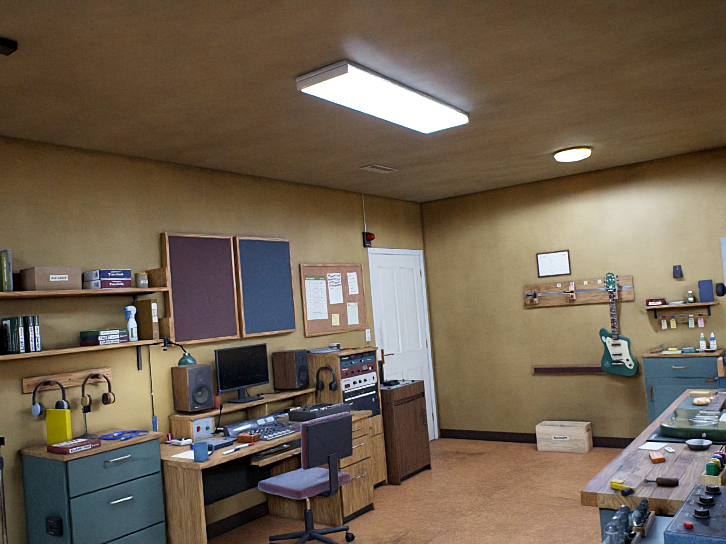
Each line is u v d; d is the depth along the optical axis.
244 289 4.752
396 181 5.729
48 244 3.612
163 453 3.753
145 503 3.446
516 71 3.121
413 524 4.308
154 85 2.911
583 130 4.401
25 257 3.498
